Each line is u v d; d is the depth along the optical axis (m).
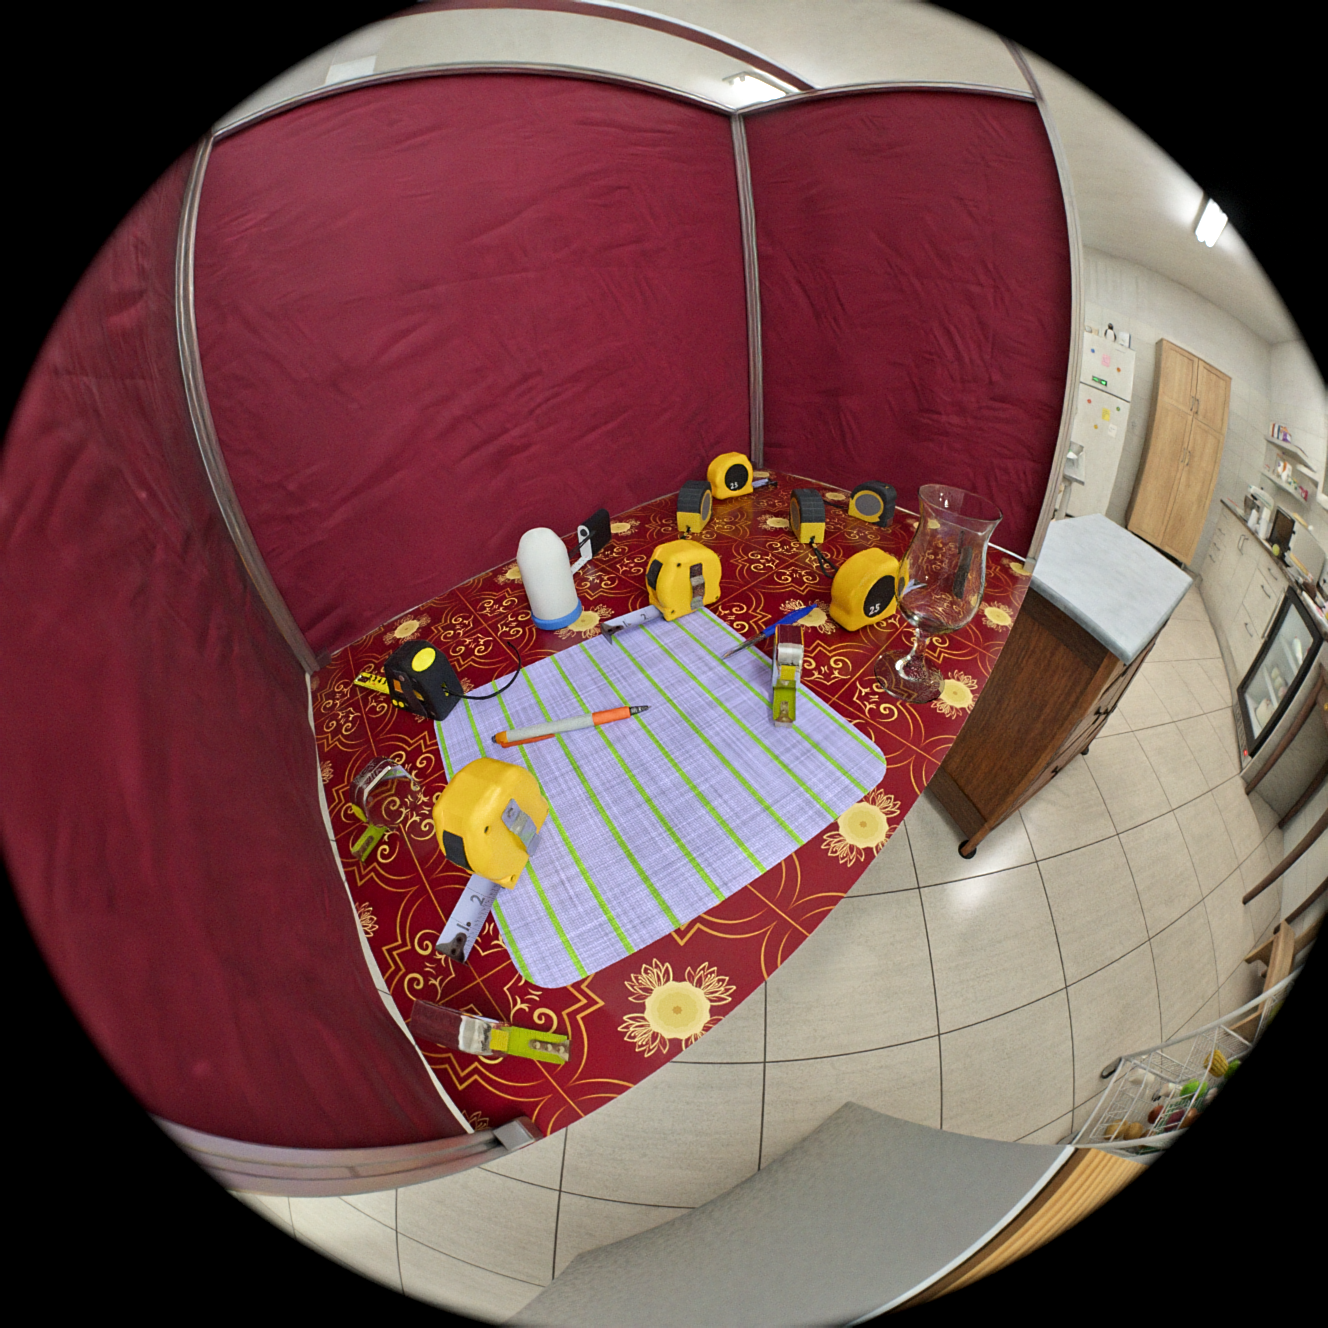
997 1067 0.487
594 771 0.335
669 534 0.649
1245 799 0.622
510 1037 0.168
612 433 0.641
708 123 0.361
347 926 0.213
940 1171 0.146
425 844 0.286
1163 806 0.843
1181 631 1.524
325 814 1.186
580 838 0.290
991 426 0.494
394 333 0.357
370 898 0.245
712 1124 0.543
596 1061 0.172
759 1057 0.668
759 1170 0.429
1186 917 0.497
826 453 0.759
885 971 0.782
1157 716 1.142
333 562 0.443
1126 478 2.429
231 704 0.221
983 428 0.506
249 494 0.326
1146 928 0.570
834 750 0.332
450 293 0.371
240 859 0.141
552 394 0.544
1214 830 0.644
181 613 0.177
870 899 0.938
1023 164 0.157
